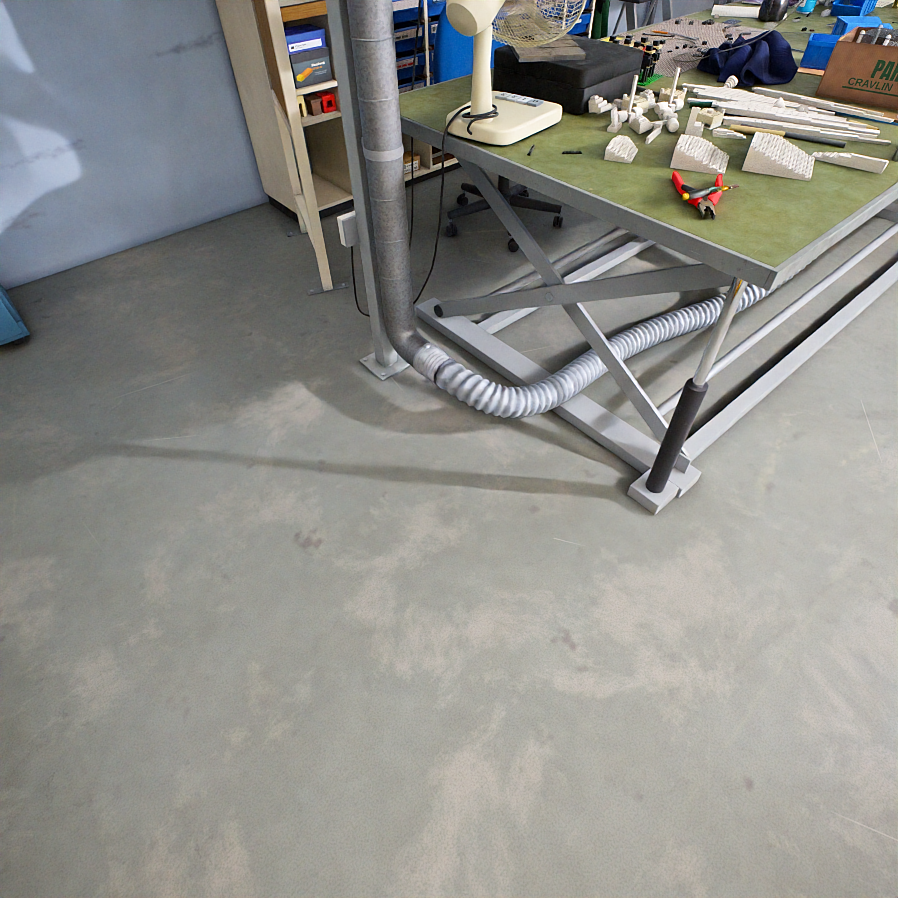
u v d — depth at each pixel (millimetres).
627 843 1087
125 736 1233
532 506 1635
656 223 1130
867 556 1505
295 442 1825
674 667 1314
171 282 2501
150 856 1086
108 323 2296
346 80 1388
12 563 1535
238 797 1151
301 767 1186
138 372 2080
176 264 2607
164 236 2794
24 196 2343
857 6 2249
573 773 1170
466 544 1552
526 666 1322
